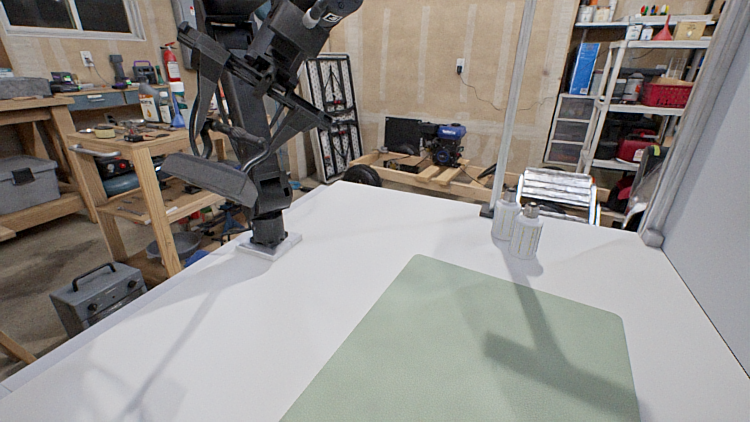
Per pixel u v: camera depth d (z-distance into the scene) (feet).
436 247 2.195
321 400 1.202
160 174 10.493
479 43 9.486
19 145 8.008
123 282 4.481
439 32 9.784
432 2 9.564
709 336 1.531
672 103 7.079
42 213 7.198
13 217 6.783
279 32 0.898
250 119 1.838
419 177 8.464
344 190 3.074
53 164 7.289
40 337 4.874
